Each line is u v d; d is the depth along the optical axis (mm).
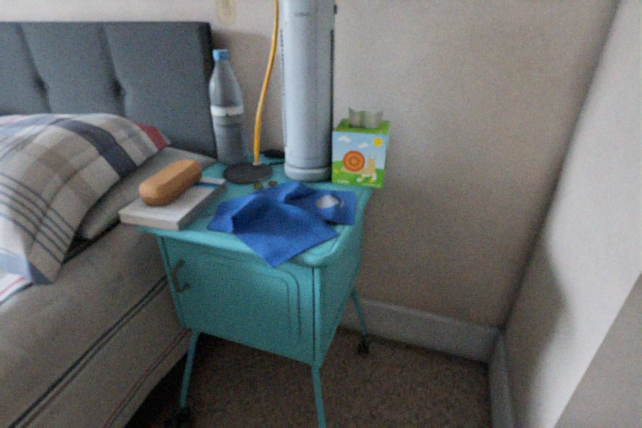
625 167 571
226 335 837
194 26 911
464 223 1013
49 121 809
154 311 842
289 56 725
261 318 761
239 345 1276
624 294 515
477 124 881
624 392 584
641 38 588
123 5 1038
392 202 1056
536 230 955
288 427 1022
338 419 1042
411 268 1142
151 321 835
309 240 633
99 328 710
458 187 971
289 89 759
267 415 1053
